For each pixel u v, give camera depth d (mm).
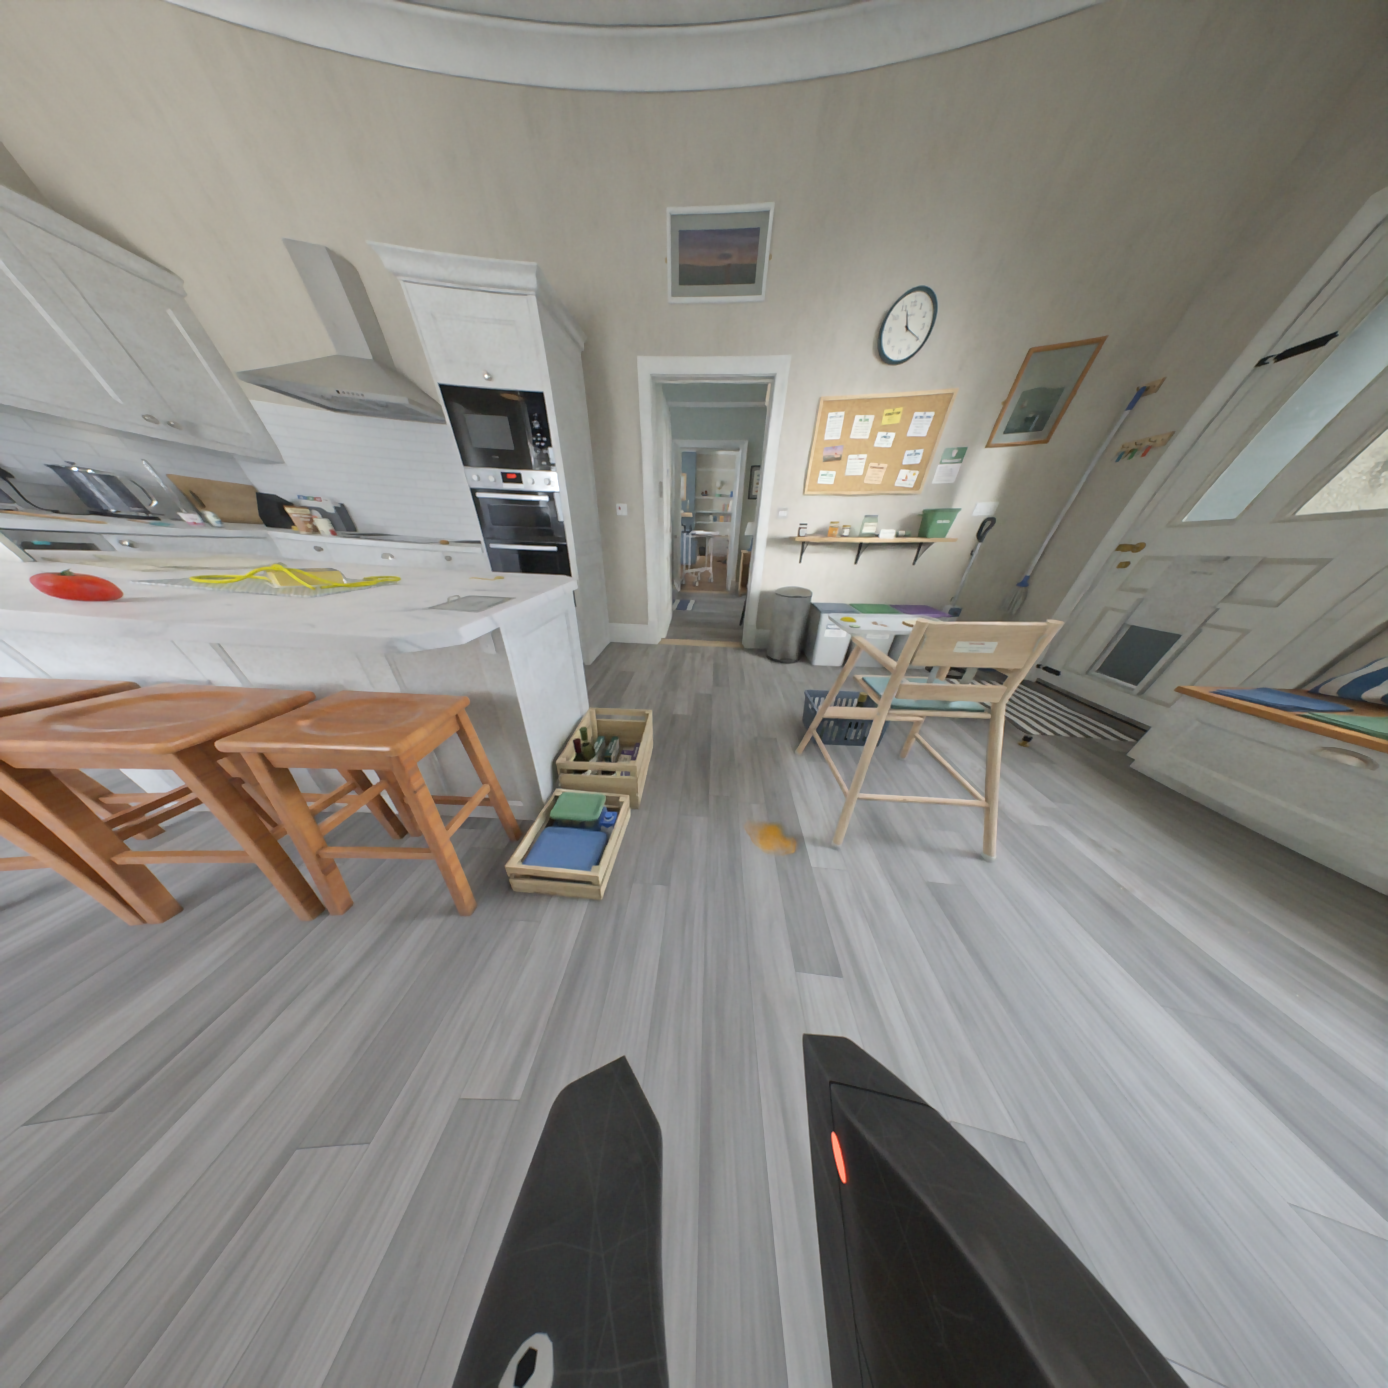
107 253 2371
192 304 2606
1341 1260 762
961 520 2773
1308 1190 810
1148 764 1756
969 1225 63
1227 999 1034
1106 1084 866
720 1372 609
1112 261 2220
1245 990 1058
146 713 949
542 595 1168
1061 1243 64
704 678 2707
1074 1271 61
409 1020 896
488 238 2302
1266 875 1369
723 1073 815
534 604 1119
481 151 2185
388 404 2441
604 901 1131
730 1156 732
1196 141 2089
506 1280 58
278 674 1167
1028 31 1975
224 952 1050
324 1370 627
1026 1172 757
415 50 2094
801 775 1702
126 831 1042
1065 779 1748
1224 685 1913
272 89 2215
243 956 1037
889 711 1198
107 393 2316
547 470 2252
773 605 3175
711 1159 729
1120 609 2304
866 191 2129
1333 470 1770
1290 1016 1026
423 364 2583
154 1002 976
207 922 1120
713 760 1791
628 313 2371
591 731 1791
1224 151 2103
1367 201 1878
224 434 2667
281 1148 770
